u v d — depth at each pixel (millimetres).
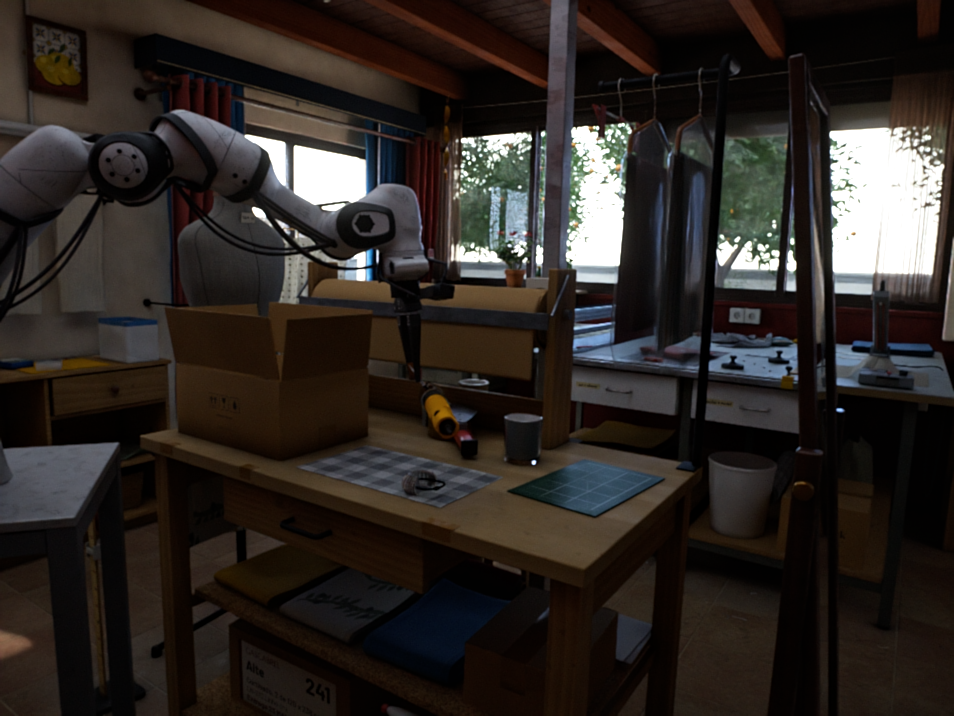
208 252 1900
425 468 1321
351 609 1472
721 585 2683
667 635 1401
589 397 2872
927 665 2143
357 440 1517
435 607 1476
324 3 3512
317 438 1421
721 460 2872
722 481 2687
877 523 2880
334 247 1247
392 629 1366
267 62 3928
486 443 1522
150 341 3048
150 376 3034
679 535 1366
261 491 1309
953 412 3382
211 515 1706
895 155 3443
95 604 1825
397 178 4741
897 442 3603
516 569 2786
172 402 3636
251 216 2002
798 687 1488
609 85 1513
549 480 1262
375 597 1528
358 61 3985
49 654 2079
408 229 1265
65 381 2723
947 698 1972
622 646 1368
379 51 4050
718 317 4072
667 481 1283
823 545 1259
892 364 2603
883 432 3636
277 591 1528
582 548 969
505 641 1188
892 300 3525
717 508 2726
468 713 1170
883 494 3264
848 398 3717
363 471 1291
